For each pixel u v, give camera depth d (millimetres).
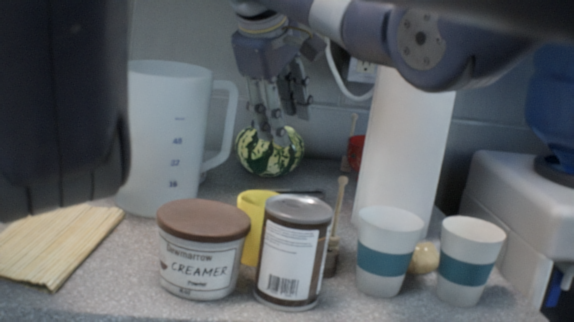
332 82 1290
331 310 751
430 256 882
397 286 797
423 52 563
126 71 312
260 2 763
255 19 825
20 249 761
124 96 318
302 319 723
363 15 618
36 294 689
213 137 1286
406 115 920
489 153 1269
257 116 929
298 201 766
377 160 956
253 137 1135
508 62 535
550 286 1170
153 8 1197
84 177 328
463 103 1345
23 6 231
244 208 821
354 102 1309
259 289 747
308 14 688
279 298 733
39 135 284
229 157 1260
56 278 710
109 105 302
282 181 1167
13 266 718
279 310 736
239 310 724
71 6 241
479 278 780
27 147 288
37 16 237
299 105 972
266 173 1151
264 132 951
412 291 821
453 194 1403
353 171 1280
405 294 811
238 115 1281
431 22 551
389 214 833
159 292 737
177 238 710
